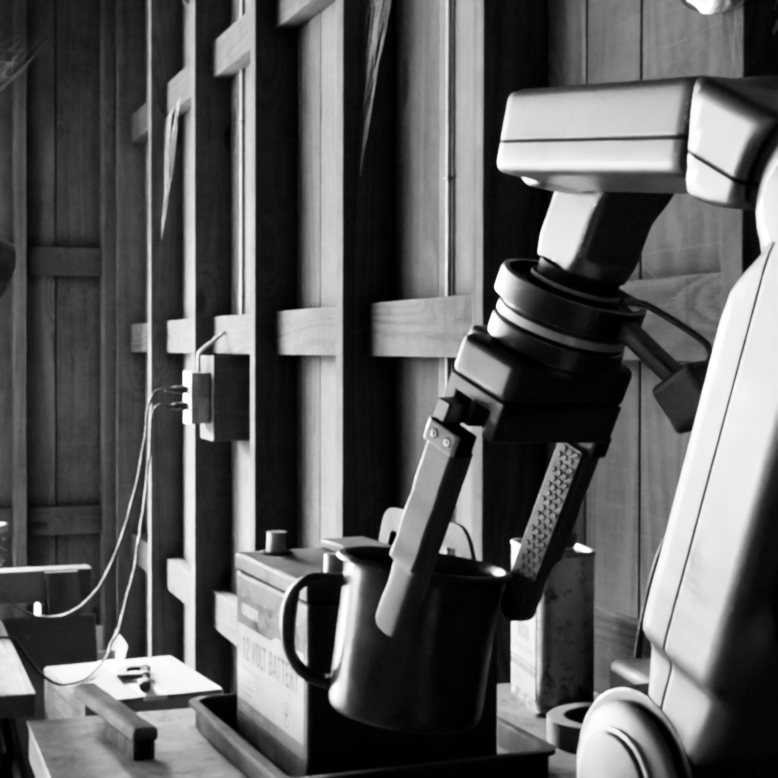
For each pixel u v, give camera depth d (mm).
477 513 1944
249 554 1382
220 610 3592
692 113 519
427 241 2381
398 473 2515
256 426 3081
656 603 531
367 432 2519
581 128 582
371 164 2515
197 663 3666
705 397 508
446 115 2268
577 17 1871
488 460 1932
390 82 2524
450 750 1260
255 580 1347
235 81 3627
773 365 478
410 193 2456
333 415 2867
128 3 4801
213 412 3457
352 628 734
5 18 4800
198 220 3652
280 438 3099
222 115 3668
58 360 4871
